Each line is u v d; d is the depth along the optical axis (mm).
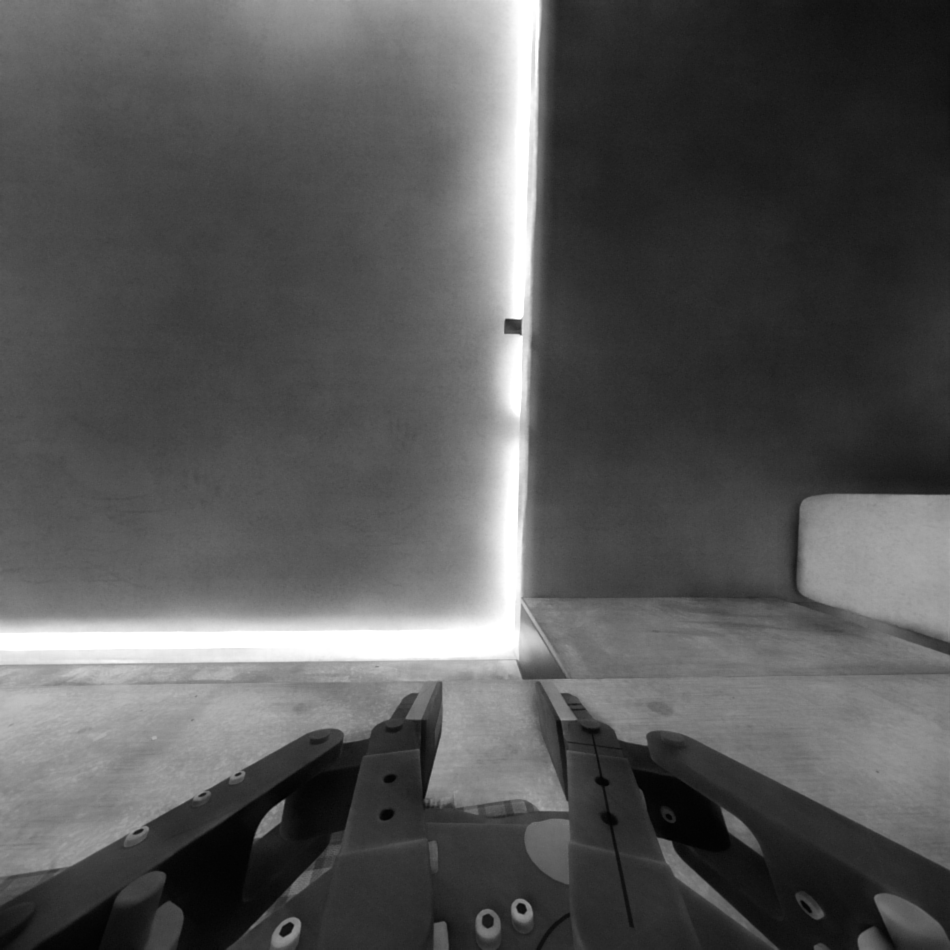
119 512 522
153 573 527
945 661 315
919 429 512
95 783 174
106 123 506
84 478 518
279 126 518
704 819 61
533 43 489
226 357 523
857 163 496
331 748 72
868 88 494
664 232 485
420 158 529
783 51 486
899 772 188
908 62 496
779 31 485
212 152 514
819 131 492
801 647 339
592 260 481
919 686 273
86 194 507
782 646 341
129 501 522
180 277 517
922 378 510
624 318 485
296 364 529
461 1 526
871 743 209
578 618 408
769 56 485
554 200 476
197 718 224
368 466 539
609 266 482
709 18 480
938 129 501
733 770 61
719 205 488
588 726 77
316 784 68
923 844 149
